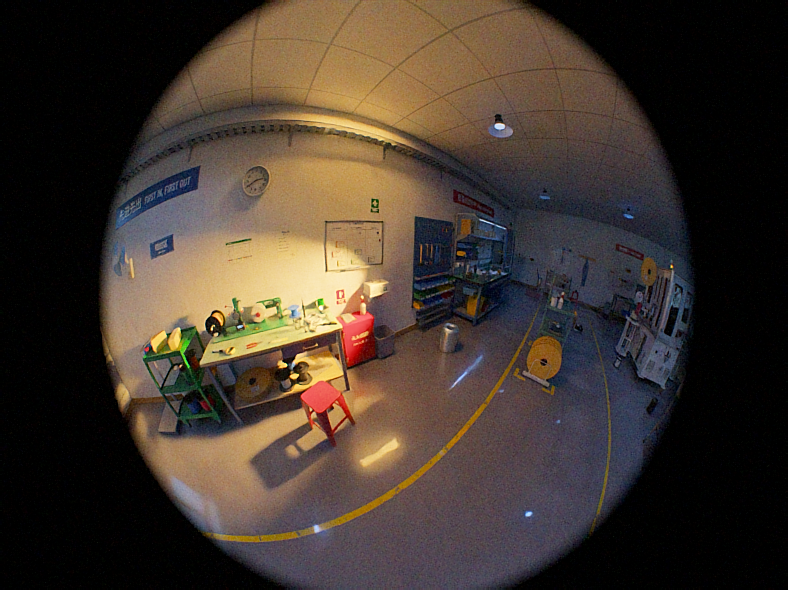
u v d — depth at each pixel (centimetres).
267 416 115.3
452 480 80.0
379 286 209.4
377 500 67.1
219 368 112.8
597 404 83.9
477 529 35.8
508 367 196.4
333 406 148.1
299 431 112.3
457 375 195.0
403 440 119.0
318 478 75.9
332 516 48.8
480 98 95.1
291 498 51.9
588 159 91.9
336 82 82.0
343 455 100.4
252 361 142.2
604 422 56.6
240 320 115.7
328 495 64.5
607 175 85.4
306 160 132.8
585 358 166.7
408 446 113.3
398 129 181.9
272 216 130.1
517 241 591.0
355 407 150.7
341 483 76.5
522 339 255.1
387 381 188.5
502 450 94.6
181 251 68.8
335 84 84.4
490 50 32.9
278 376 128.9
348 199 175.8
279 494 50.6
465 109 120.2
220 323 92.9
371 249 211.0
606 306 282.6
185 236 69.3
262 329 125.8
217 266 102.7
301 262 162.0
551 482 44.5
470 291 297.8
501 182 335.6
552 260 480.8
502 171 270.2
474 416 136.5
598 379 115.8
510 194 412.1
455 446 109.3
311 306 180.2
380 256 221.9
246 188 102.0
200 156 53.6
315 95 93.0
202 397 70.4
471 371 199.3
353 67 66.7
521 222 557.5
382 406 154.6
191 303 85.3
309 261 167.4
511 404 140.1
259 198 115.9
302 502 52.3
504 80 59.0
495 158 224.0
